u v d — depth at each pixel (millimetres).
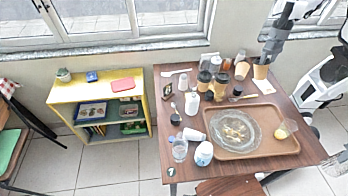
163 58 1261
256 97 1044
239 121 936
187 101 886
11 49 1106
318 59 1468
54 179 1466
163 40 1190
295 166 794
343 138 1701
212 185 1019
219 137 878
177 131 903
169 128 914
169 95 1023
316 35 1241
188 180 758
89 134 1573
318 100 897
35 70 1206
